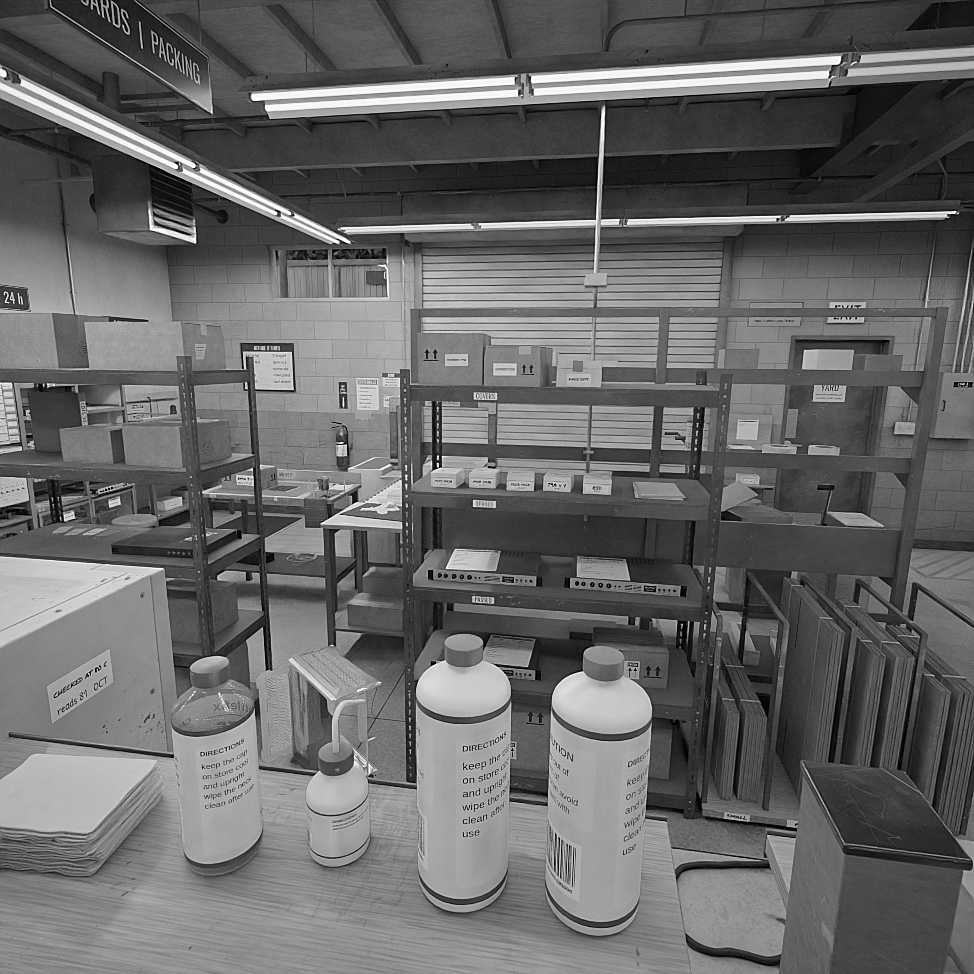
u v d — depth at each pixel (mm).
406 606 2558
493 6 3338
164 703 1156
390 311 6691
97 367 2664
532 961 503
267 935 523
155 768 675
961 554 6070
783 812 2485
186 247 6943
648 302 6165
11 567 1123
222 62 3999
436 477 2543
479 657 530
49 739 782
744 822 2510
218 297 6992
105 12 1536
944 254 5718
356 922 536
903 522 2844
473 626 3879
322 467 7174
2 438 4492
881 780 325
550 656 2838
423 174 6362
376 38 3852
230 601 3083
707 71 2374
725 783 2537
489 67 2509
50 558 2807
